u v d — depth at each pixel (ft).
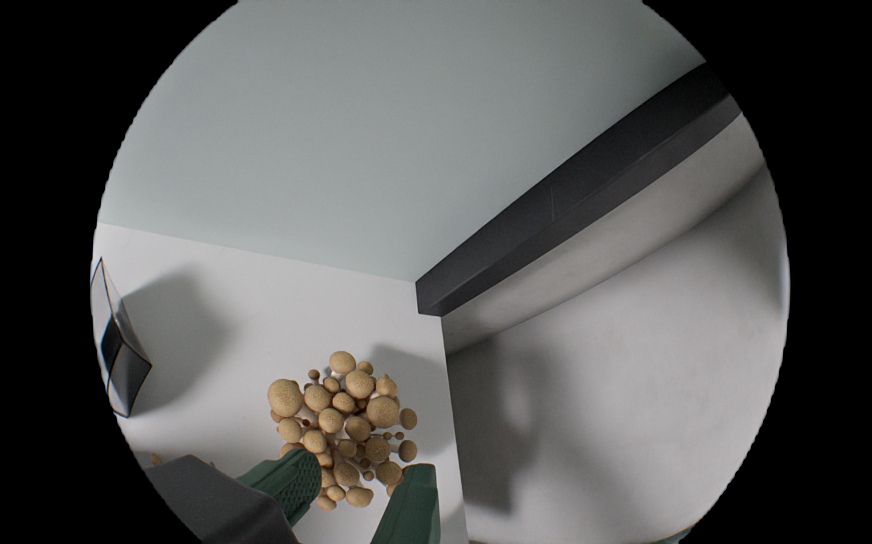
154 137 0.260
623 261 1.210
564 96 0.423
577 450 1.299
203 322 0.576
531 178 0.634
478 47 0.337
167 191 0.422
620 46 0.279
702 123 0.286
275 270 0.767
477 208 0.720
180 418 0.420
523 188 0.665
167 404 0.406
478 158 0.572
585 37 0.286
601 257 1.152
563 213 0.583
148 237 0.497
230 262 0.685
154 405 0.368
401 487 0.307
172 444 0.358
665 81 0.315
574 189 0.562
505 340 1.913
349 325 0.842
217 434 0.480
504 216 0.730
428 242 0.831
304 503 0.317
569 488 1.245
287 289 0.770
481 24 0.293
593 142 0.521
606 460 1.131
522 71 0.380
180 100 0.236
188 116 0.287
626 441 1.077
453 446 0.855
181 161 0.375
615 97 0.403
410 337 0.943
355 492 0.465
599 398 1.286
